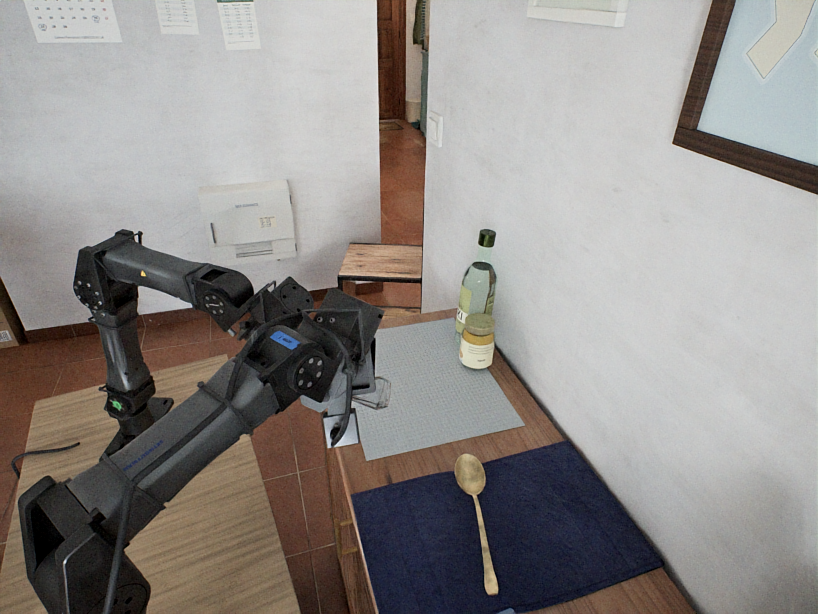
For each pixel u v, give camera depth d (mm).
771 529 599
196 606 790
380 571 750
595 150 796
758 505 611
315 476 1935
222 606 790
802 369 535
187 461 448
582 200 846
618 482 867
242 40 2239
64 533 385
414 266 2507
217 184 2510
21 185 2261
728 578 672
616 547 788
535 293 1039
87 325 2657
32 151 2210
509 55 1000
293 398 530
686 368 685
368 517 825
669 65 639
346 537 1250
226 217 2477
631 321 775
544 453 945
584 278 873
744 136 552
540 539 797
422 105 6150
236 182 2533
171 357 2537
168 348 2598
